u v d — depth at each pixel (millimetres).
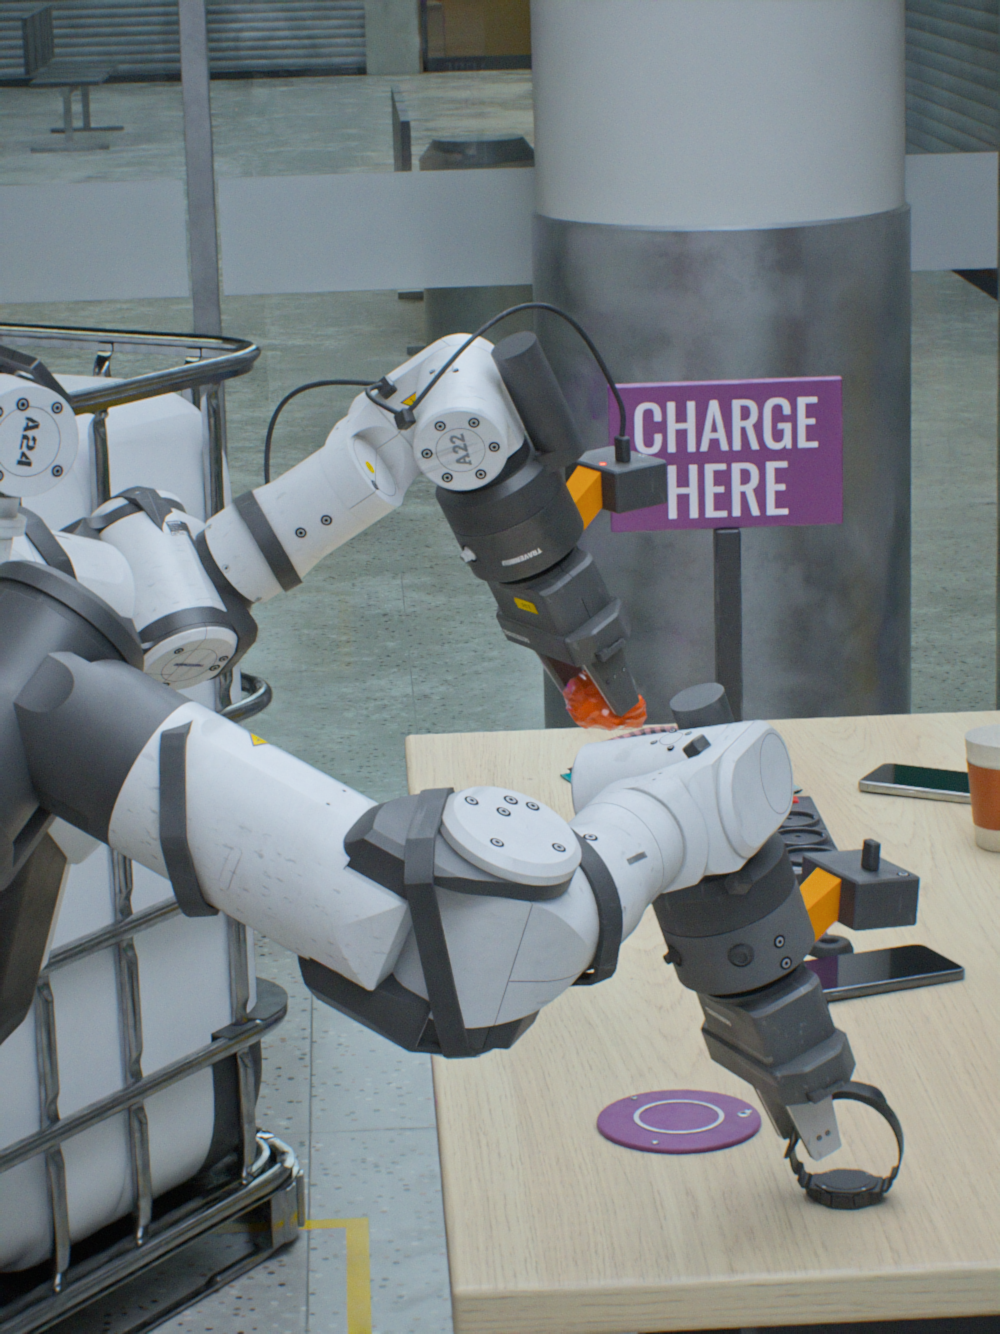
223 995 4268
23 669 1774
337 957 1736
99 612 1792
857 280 4802
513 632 2463
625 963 2558
